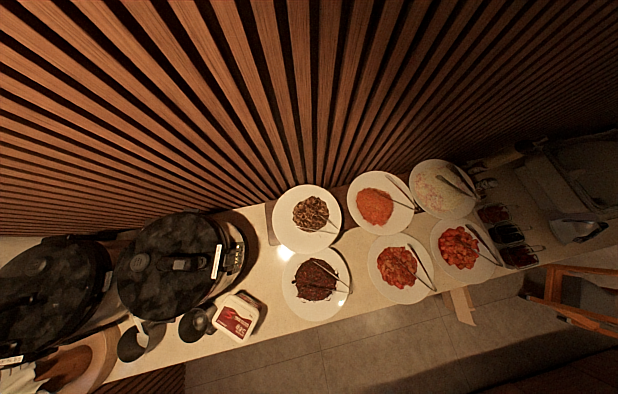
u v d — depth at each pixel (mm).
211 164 433
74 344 656
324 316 654
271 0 174
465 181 723
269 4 176
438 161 772
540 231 823
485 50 297
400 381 1287
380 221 664
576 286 1253
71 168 338
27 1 142
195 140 339
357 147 518
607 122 851
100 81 208
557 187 767
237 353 1340
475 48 279
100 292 517
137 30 183
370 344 1364
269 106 300
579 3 246
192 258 440
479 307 1456
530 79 387
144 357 650
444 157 820
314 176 710
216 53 206
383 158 650
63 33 164
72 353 609
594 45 337
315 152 519
